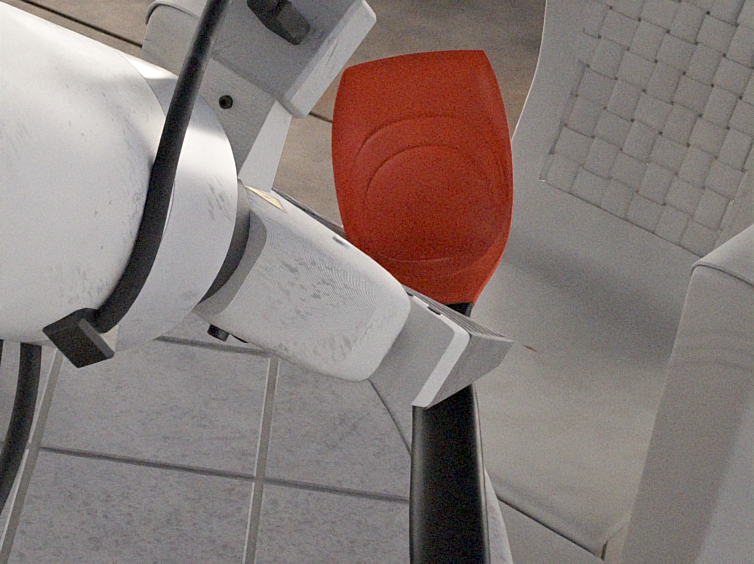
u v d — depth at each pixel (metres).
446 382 0.658
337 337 0.621
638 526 1.502
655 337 1.795
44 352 1.149
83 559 1.009
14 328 0.530
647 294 1.830
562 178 1.878
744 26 1.784
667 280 1.826
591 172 1.865
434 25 3.260
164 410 1.117
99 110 0.513
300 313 0.615
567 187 1.876
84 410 1.109
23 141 0.481
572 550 1.546
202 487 1.066
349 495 1.076
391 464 1.100
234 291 0.611
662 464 1.479
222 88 0.610
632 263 1.845
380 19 3.256
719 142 1.797
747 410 1.433
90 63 0.522
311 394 1.145
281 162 2.843
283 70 0.599
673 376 1.458
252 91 0.604
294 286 0.613
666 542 1.492
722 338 1.428
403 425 1.130
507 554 1.056
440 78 0.787
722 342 1.428
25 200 0.485
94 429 1.097
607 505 1.570
